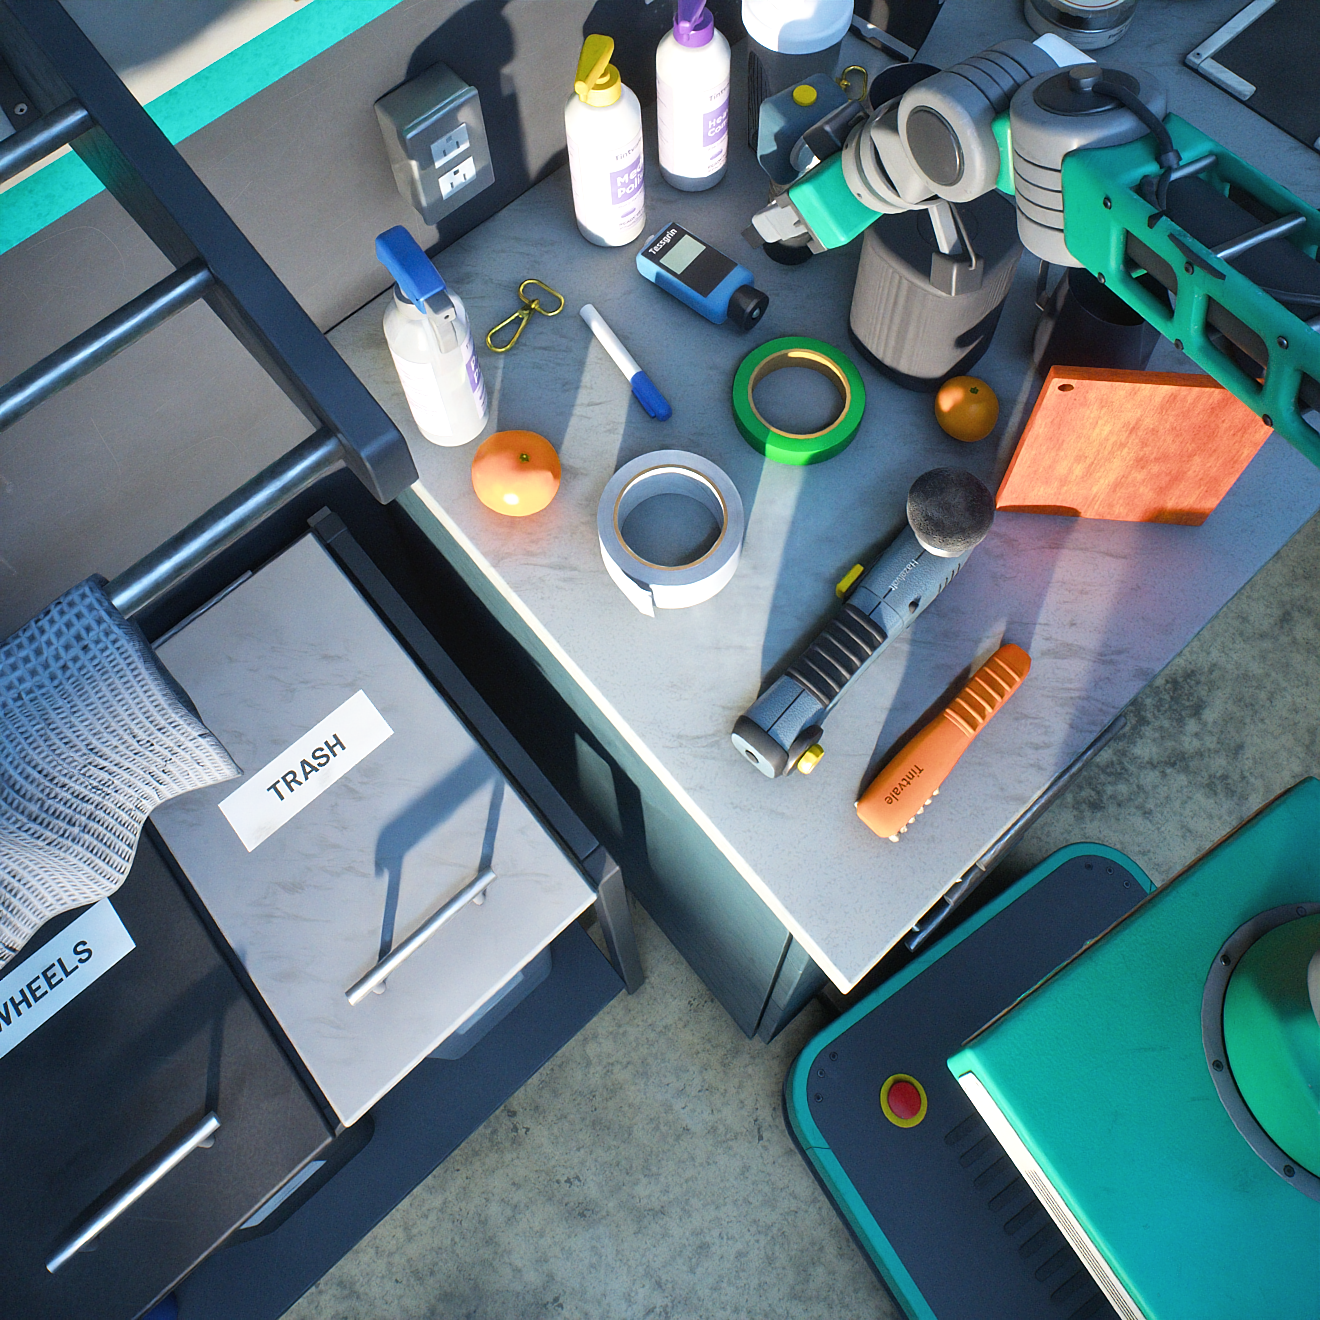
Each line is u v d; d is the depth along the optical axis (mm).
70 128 619
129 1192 993
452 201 1120
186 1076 1069
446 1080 1585
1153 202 632
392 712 1209
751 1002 1453
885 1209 1374
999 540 1058
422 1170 1539
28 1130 1057
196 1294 1493
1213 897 855
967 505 972
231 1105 1056
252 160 1005
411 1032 1075
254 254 596
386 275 1210
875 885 934
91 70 621
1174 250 614
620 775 1241
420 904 1124
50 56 622
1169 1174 781
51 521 1118
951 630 1023
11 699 538
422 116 1040
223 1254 1510
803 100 1051
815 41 1103
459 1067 1591
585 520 1090
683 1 1071
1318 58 1282
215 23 900
